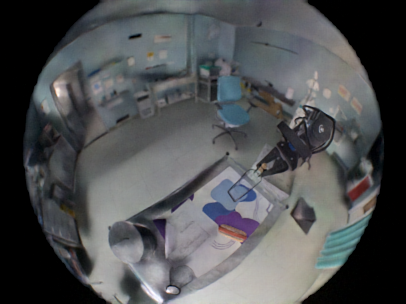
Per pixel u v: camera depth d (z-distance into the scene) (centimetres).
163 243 33.5
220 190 51.2
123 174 145.0
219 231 36.0
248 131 218.3
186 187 52.1
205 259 29.7
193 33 177.4
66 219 44.3
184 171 154.8
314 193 118.4
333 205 89.8
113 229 23.8
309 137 18.9
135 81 191.3
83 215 82.3
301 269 38.8
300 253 60.4
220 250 32.4
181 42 188.6
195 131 213.6
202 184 53.4
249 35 207.1
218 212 44.1
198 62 246.8
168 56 200.2
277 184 57.1
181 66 240.9
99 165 151.3
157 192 131.7
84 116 312.2
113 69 138.5
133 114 242.7
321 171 145.9
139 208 114.3
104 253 56.8
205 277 23.6
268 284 41.8
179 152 177.9
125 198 120.2
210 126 225.1
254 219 40.8
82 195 104.5
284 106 274.0
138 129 219.8
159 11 87.2
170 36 161.1
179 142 193.1
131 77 180.7
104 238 73.2
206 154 176.2
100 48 81.6
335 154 168.4
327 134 14.0
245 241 34.4
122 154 171.7
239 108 171.3
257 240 34.0
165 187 137.3
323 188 120.2
